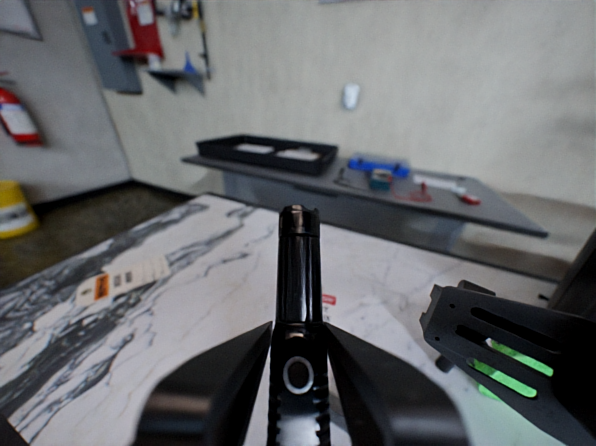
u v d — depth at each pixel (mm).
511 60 881
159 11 1364
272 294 387
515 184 1056
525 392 241
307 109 1310
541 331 108
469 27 888
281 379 99
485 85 945
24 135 1548
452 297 127
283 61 1244
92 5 1485
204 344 301
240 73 1384
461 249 1304
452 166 1131
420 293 411
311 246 124
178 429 50
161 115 1844
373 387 59
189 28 1390
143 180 2413
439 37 937
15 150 1625
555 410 104
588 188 956
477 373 119
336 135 1308
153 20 1465
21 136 1541
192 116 1707
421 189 850
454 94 1000
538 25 813
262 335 102
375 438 73
